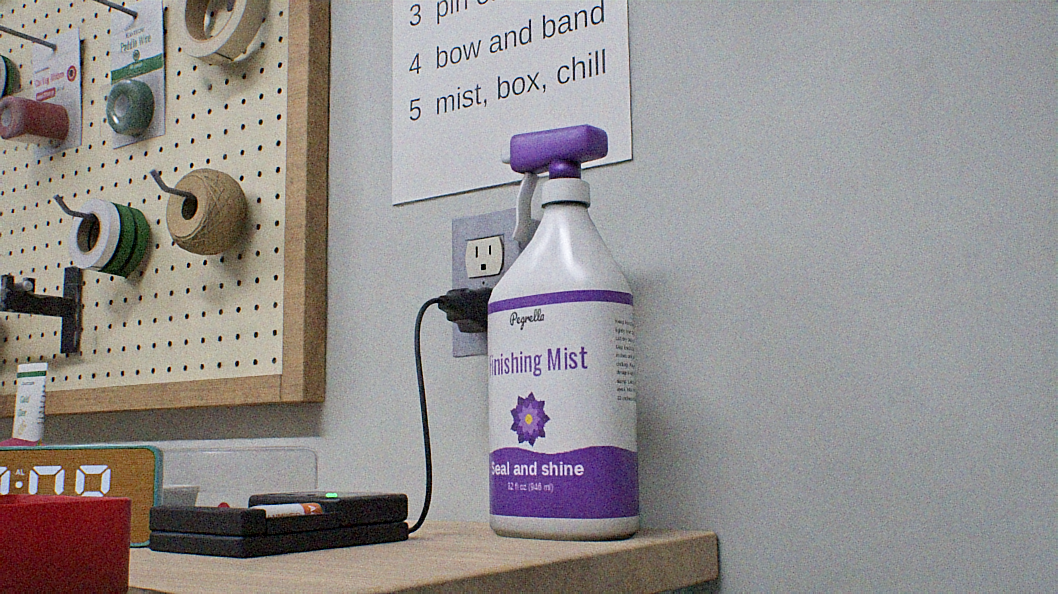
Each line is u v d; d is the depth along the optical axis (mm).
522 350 685
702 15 771
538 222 809
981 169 648
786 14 733
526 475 672
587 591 577
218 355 1004
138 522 649
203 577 491
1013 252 633
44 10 1254
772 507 701
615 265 688
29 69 1259
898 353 665
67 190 1184
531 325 681
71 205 1176
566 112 829
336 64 990
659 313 766
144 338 1074
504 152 747
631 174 792
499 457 693
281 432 979
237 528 576
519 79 860
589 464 648
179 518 610
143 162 1107
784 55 731
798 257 710
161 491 674
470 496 846
